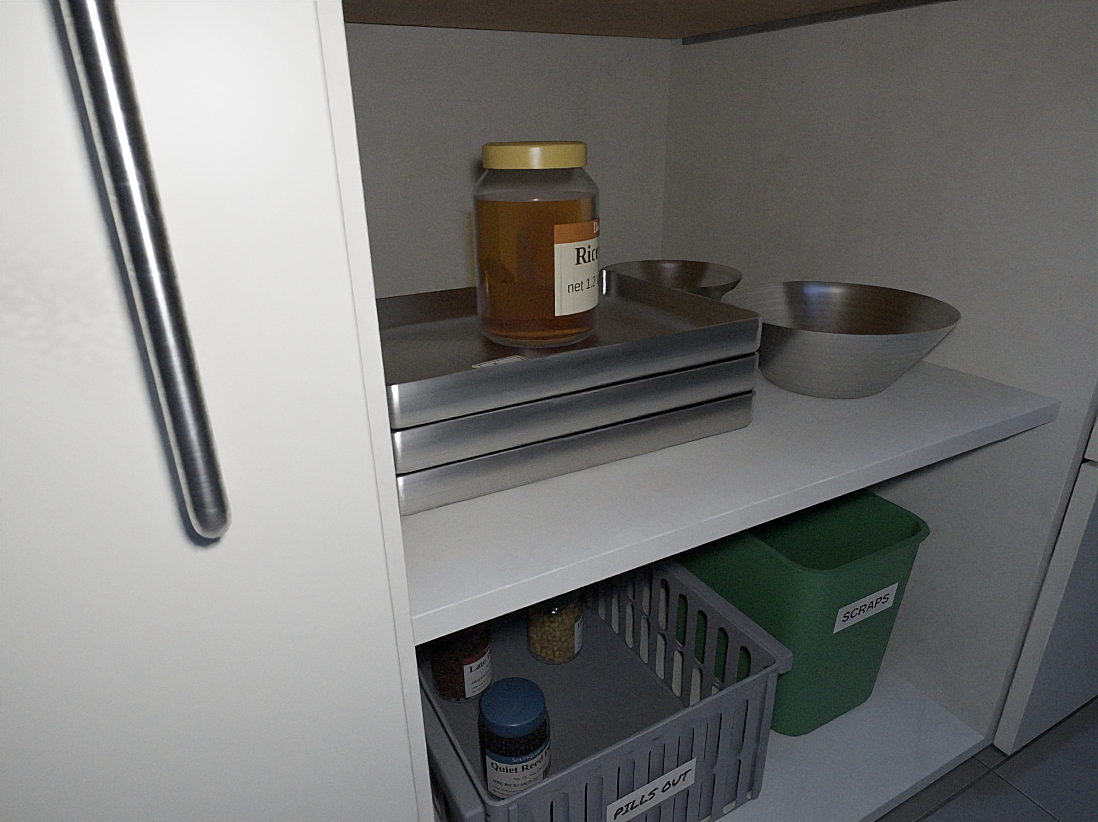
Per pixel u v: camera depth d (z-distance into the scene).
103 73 0.154
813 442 0.520
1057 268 0.573
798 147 0.778
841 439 0.524
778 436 0.531
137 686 0.244
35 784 0.238
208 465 0.194
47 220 0.188
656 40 0.917
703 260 0.955
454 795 0.486
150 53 0.186
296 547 0.255
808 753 0.701
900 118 0.666
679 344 0.483
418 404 0.401
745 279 0.891
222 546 0.242
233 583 0.248
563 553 0.390
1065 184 0.556
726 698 0.572
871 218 0.715
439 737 0.530
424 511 0.435
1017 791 0.789
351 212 0.244
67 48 0.178
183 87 0.192
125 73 0.157
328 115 0.212
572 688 0.779
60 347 0.199
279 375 0.231
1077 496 0.604
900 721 0.736
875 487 0.776
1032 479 0.624
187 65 0.191
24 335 0.194
